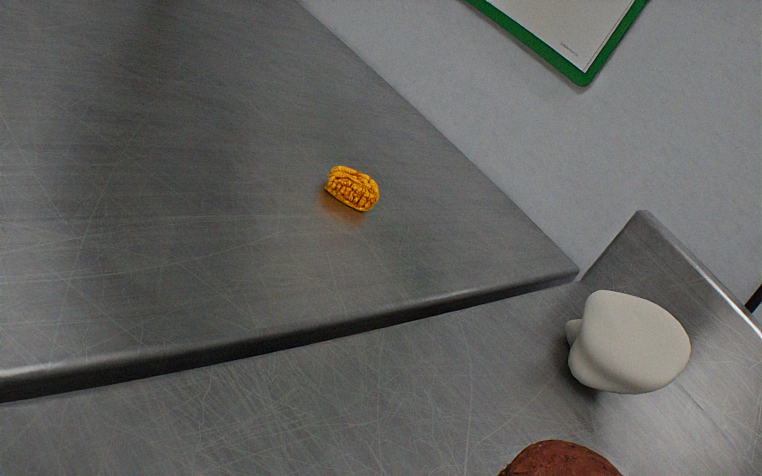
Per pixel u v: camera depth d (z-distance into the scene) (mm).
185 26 415
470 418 231
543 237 455
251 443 170
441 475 199
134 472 142
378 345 237
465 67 507
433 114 531
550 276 409
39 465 126
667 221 410
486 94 496
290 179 325
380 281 295
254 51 444
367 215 339
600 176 440
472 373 254
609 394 300
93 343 179
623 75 422
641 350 271
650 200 417
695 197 396
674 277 357
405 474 192
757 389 324
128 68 325
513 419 244
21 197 206
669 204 408
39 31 303
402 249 330
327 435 188
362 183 338
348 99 464
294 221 296
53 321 176
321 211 316
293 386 197
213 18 456
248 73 406
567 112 453
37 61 279
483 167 503
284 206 301
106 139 264
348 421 198
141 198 247
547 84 462
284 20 544
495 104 492
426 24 529
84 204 224
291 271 265
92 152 251
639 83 415
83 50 313
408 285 305
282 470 169
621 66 423
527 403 258
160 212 247
